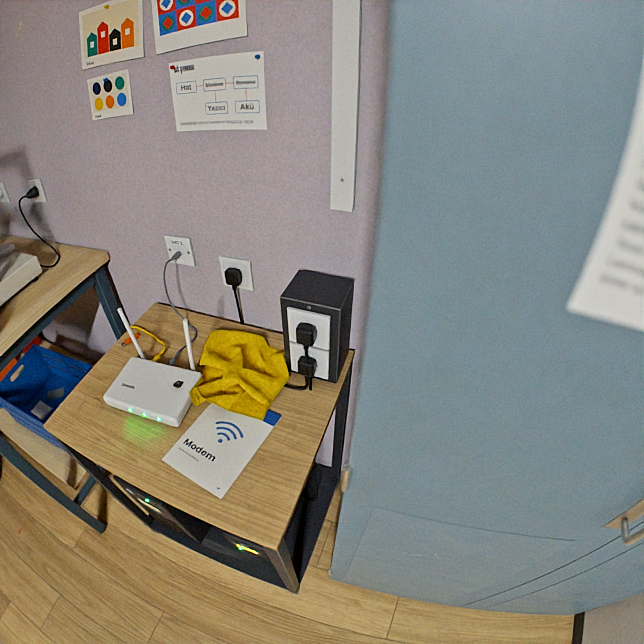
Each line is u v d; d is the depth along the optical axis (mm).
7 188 962
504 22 117
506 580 578
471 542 469
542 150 150
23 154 832
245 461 637
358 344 870
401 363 277
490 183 172
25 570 914
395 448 356
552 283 193
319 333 690
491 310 221
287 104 563
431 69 146
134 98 628
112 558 1041
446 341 249
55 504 1170
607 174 142
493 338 233
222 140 644
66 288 840
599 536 366
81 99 659
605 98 119
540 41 116
